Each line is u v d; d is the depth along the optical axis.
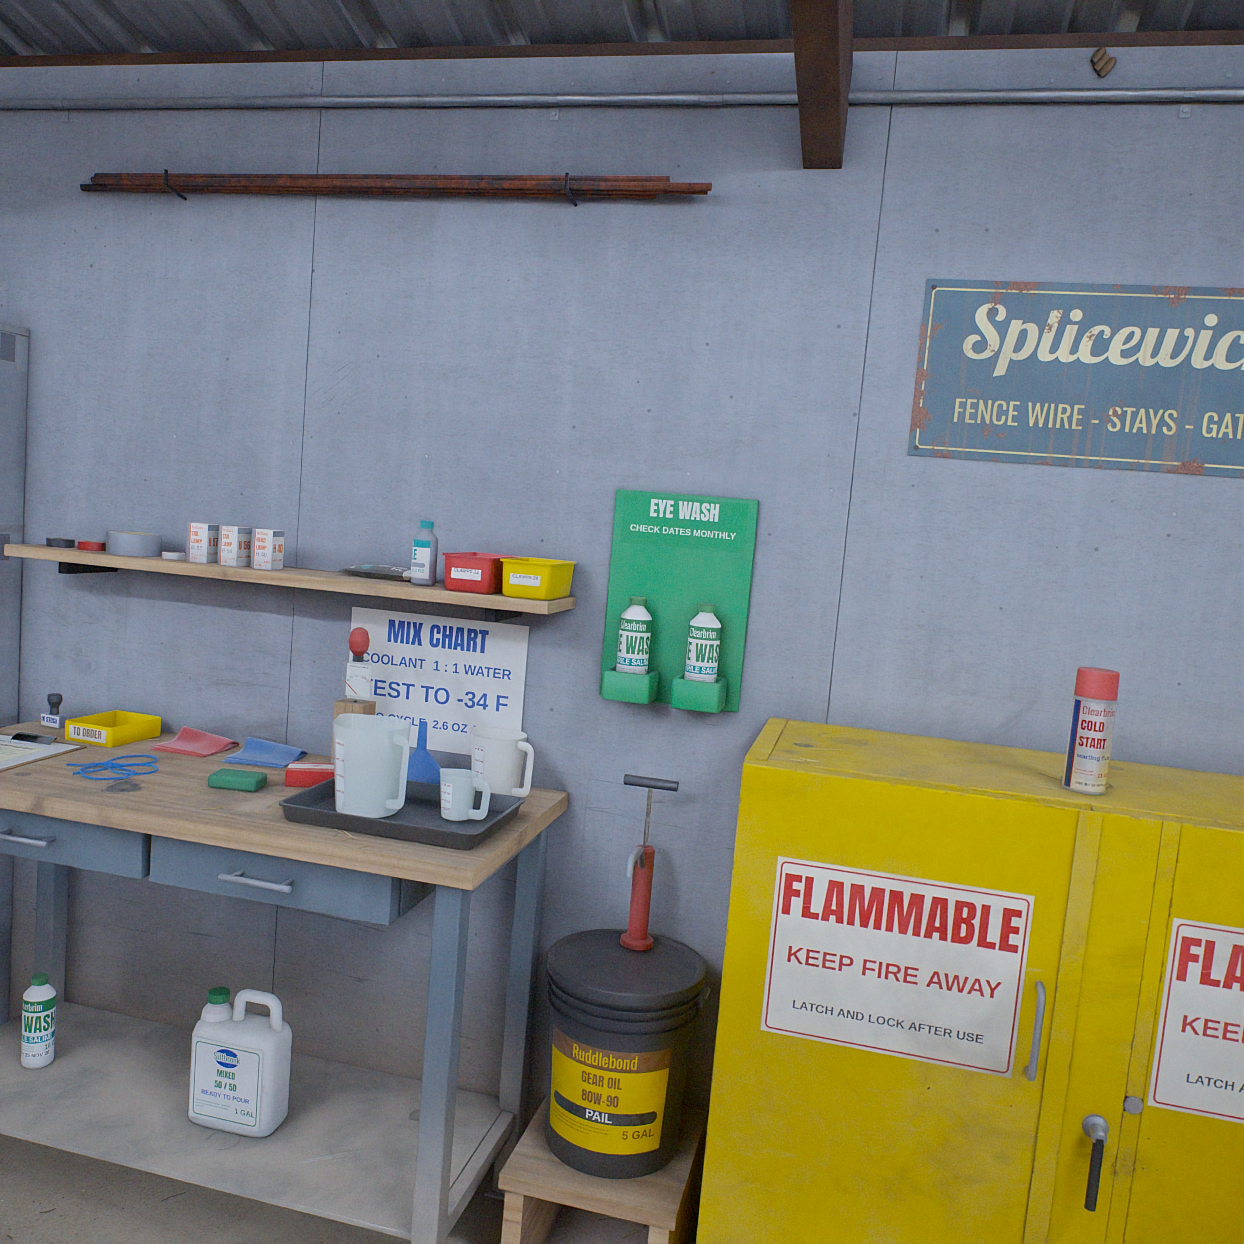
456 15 2.243
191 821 1.922
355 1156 2.134
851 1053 1.770
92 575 2.594
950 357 2.082
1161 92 1.941
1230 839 1.607
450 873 1.807
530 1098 2.420
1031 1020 1.697
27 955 2.727
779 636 2.205
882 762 1.860
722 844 2.268
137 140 2.475
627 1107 2.014
